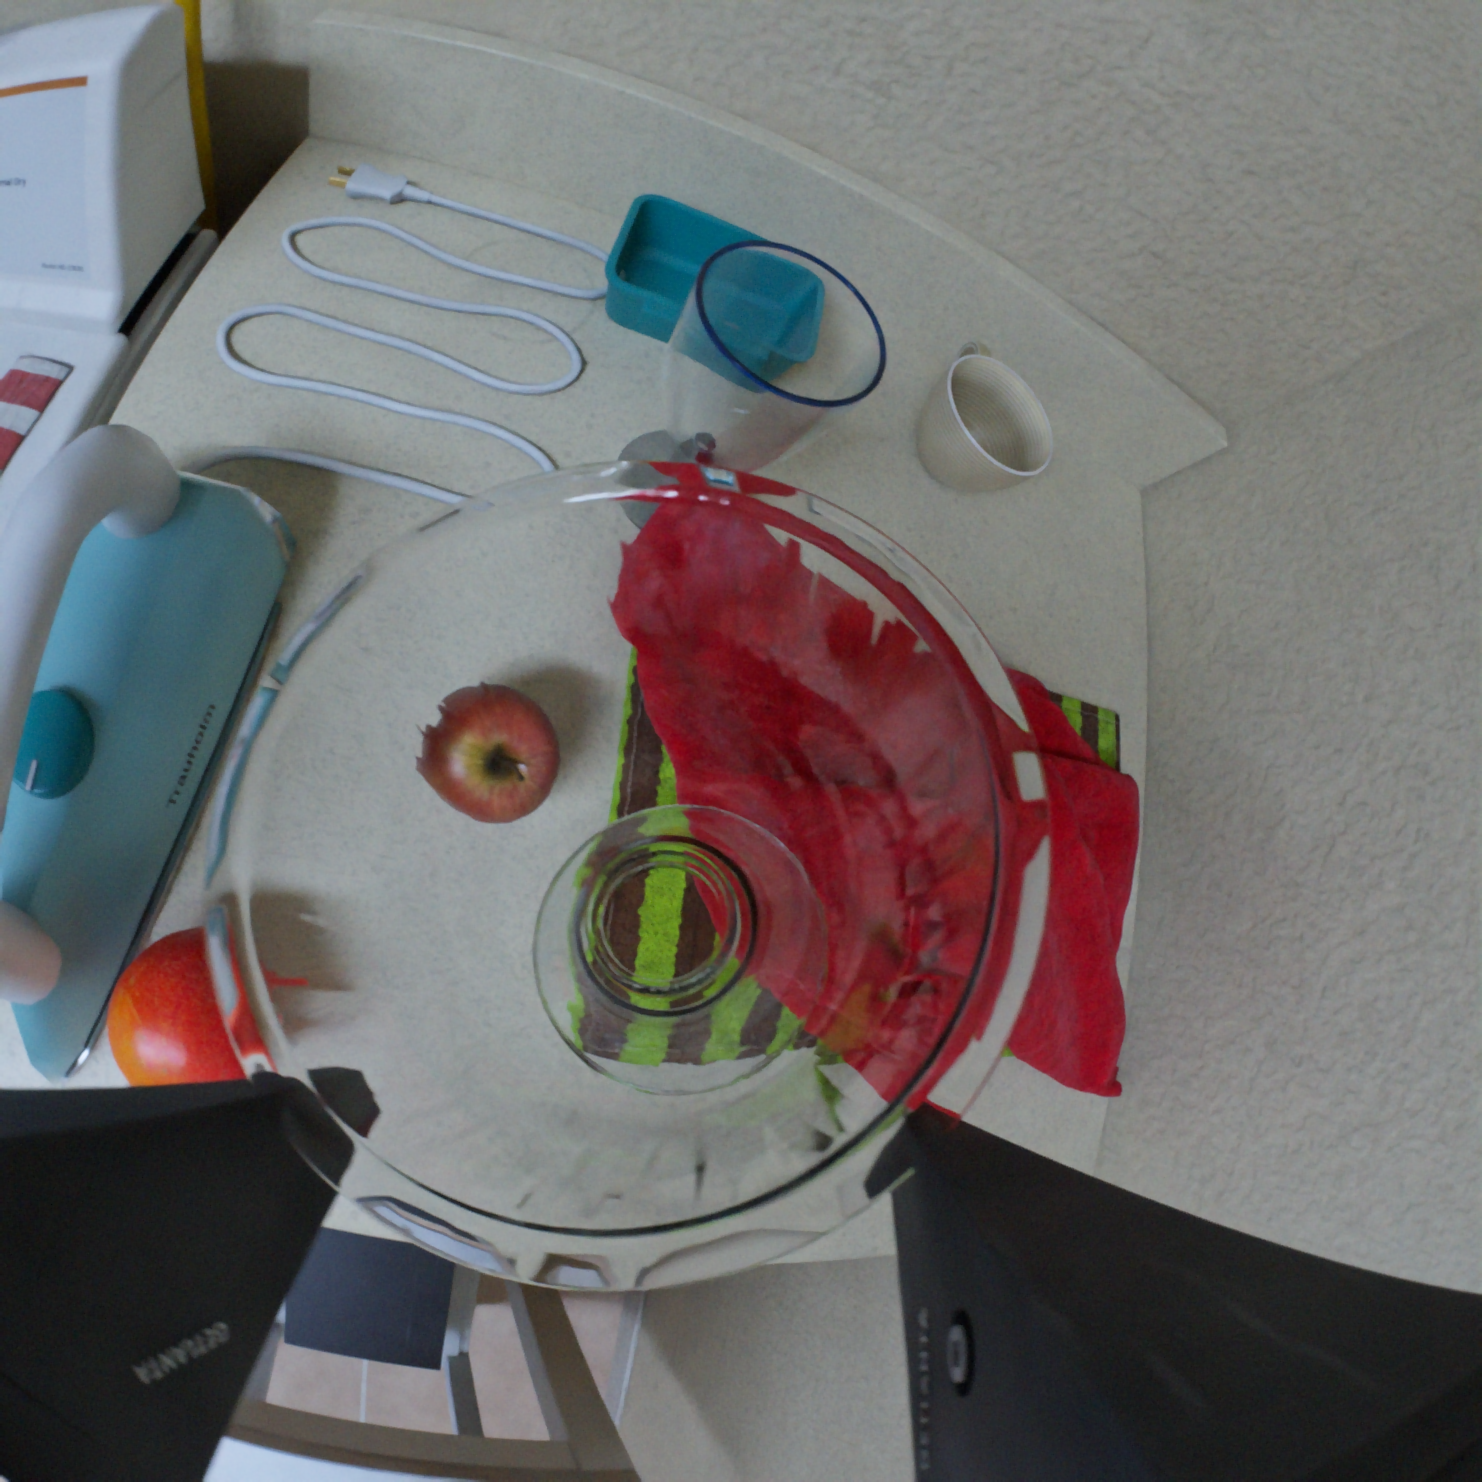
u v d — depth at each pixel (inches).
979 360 17.20
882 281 17.44
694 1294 37.41
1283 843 15.77
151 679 9.25
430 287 14.57
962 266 16.27
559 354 15.53
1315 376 16.10
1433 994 10.78
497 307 14.86
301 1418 10.98
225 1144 2.83
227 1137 2.86
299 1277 28.13
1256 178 11.17
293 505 12.91
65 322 10.76
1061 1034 16.48
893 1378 21.53
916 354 19.80
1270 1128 13.59
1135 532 22.50
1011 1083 17.20
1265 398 17.81
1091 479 22.00
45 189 7.94
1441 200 8.45
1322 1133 12.23
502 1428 39.95
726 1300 34.06
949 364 19.92
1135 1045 18.39
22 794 7.99
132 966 9.10
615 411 15.84
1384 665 13.78
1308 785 15.42
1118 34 9.19
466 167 15.19
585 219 16.38
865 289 17.85
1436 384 12.17
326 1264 28.85
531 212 15.83
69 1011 8.83
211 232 13.22
